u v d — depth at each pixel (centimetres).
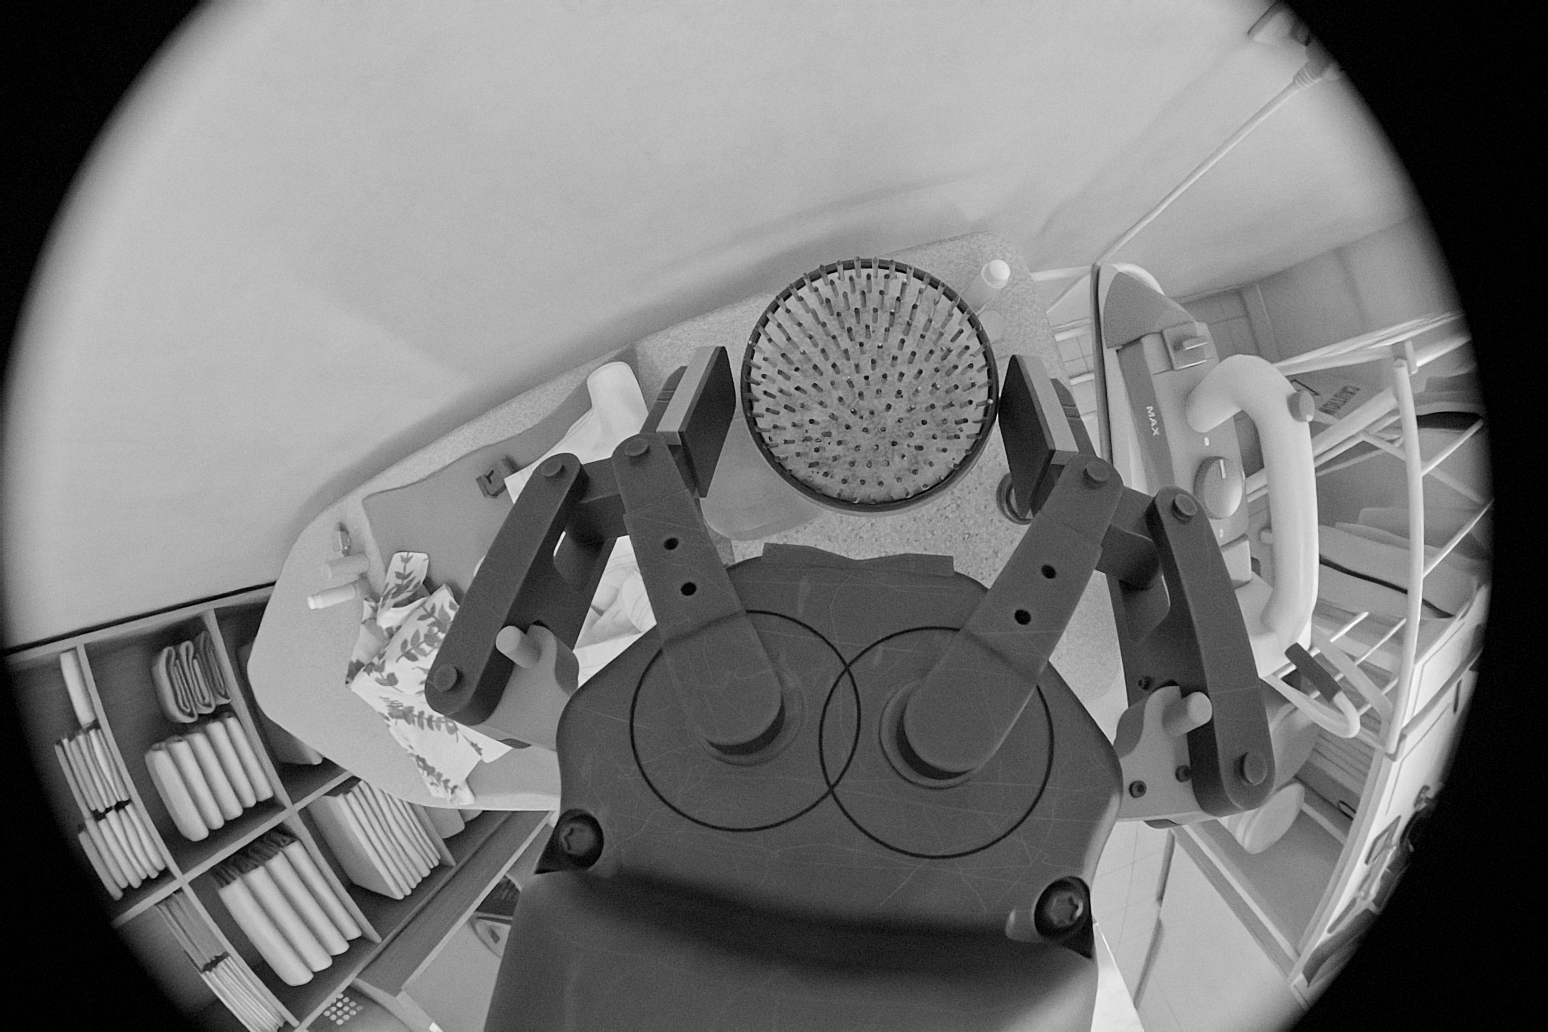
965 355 11.1
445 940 77.1
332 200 12.5
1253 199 29.4
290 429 28.6
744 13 11.4
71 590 23.1
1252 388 15.5
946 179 26.6
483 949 127.8
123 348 10.2
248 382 19.9
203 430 20.8
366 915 81.0
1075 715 5.1
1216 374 18.1
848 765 5.4
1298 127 14.2
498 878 103.3
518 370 39.5
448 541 36.8
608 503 9.8
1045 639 5.3
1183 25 9.4
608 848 5.1
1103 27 11.3
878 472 12.2
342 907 69.0
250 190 9.4
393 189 14.0
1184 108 16.4
